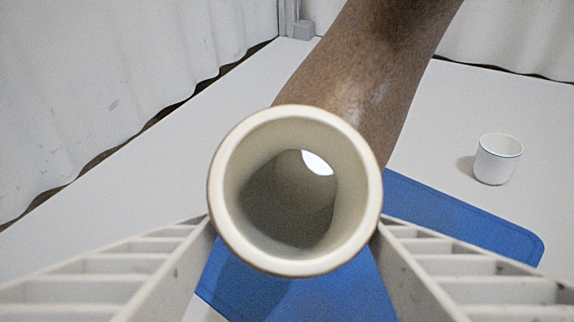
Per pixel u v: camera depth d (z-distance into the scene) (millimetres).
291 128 132
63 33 560
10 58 502
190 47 807
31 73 535
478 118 745
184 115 765
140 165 653
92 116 642
